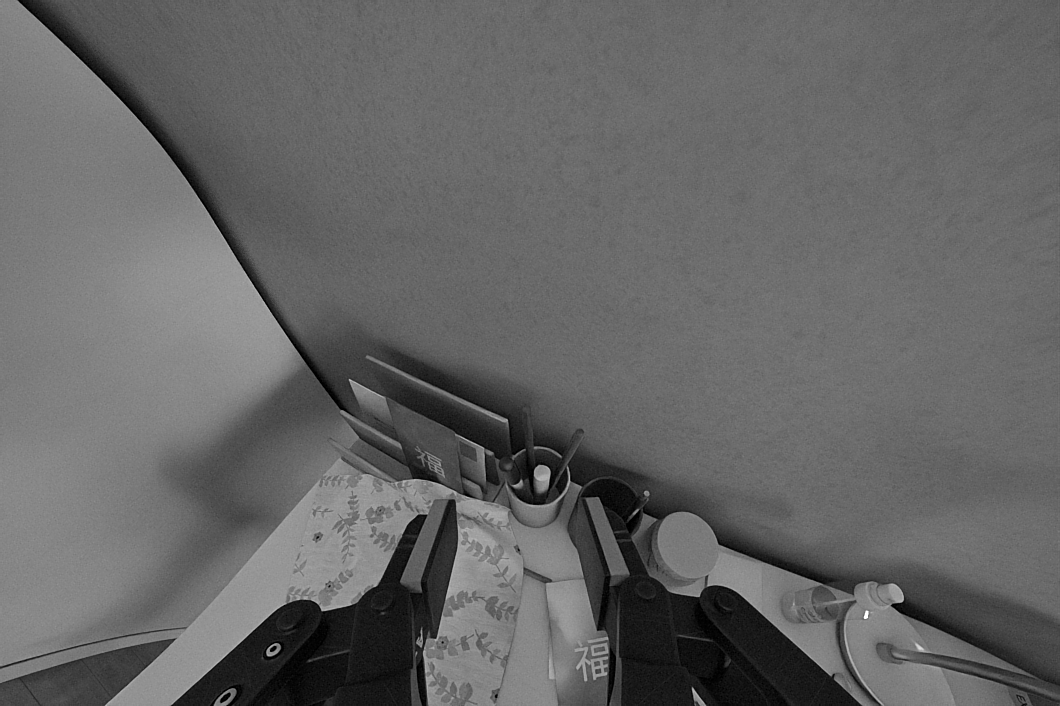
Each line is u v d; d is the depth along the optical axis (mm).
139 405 373
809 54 100
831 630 323
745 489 315
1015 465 168
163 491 428
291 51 182
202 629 273
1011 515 193
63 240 281
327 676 52
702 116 133
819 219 139
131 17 218
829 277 155
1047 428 147
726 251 172
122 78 276
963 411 162
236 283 454
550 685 285
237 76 214
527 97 157
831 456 236
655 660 52
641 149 154
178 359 405
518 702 273
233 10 177
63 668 678
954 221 112
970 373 147
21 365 286
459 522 339
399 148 210
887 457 211
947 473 194
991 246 112
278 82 204
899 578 308
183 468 451
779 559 391
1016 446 160
